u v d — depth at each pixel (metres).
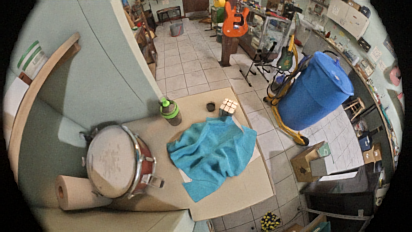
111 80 0.278
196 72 1.756
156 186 0.327
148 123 0.486
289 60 1.357
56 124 0.238
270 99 1.308
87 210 0.194
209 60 1.898
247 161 0.390
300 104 0.854
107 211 0.248
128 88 0.330
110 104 0.360
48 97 0.180
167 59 1.984
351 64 0.877
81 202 0.159
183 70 1.795
